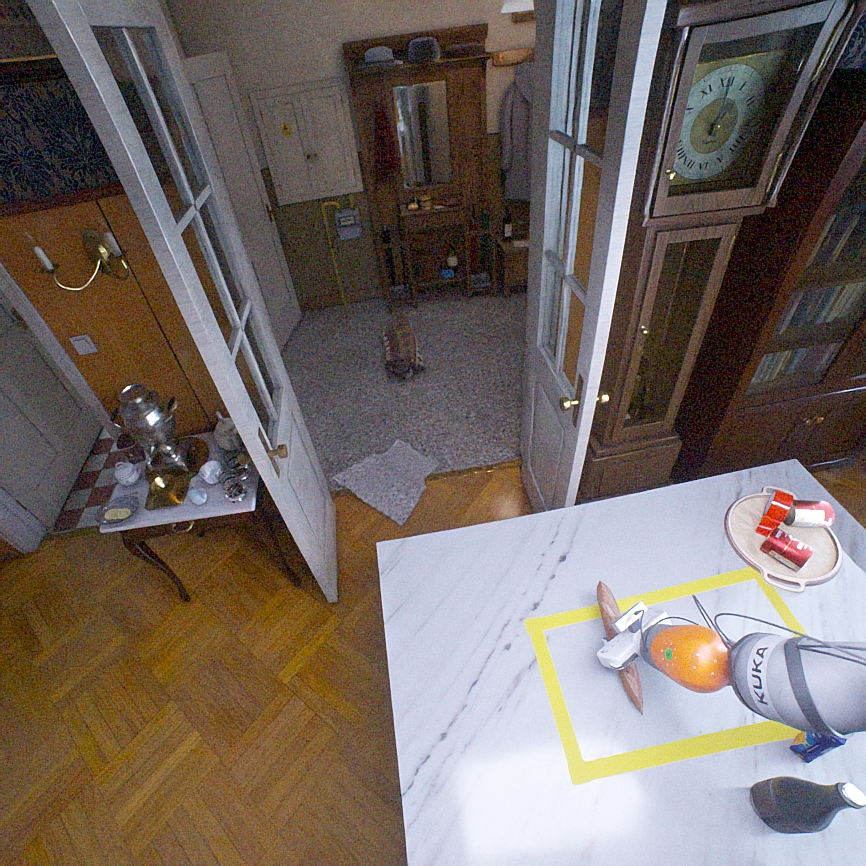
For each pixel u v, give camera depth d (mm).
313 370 3699
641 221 1430
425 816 963
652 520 1447
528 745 1044
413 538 1507
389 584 1398
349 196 3759
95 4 857
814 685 641
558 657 1185
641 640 994
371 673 2007
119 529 1813
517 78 3189
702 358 2126
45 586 2483
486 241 3920
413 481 2772
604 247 1204
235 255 1550
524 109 3323
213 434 2153
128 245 1566
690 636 864
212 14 2836
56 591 2452
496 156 3684
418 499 2672
